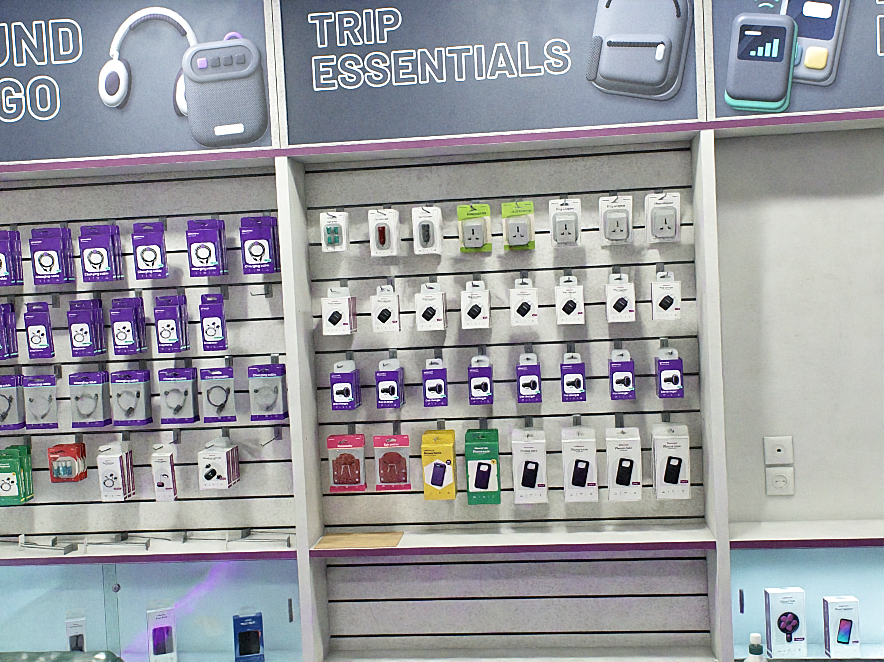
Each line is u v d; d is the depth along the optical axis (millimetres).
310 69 3130
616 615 3337
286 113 3140
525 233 3143
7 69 3222
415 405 3367
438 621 3395
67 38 3198
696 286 3244
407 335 3358
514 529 3324
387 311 3204
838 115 2979
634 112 3043
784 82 2998
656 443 3152
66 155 3217
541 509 3344
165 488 3315
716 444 3060
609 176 3270
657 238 3167
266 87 3146
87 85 3200
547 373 3320
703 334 3140
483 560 3370
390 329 3206
